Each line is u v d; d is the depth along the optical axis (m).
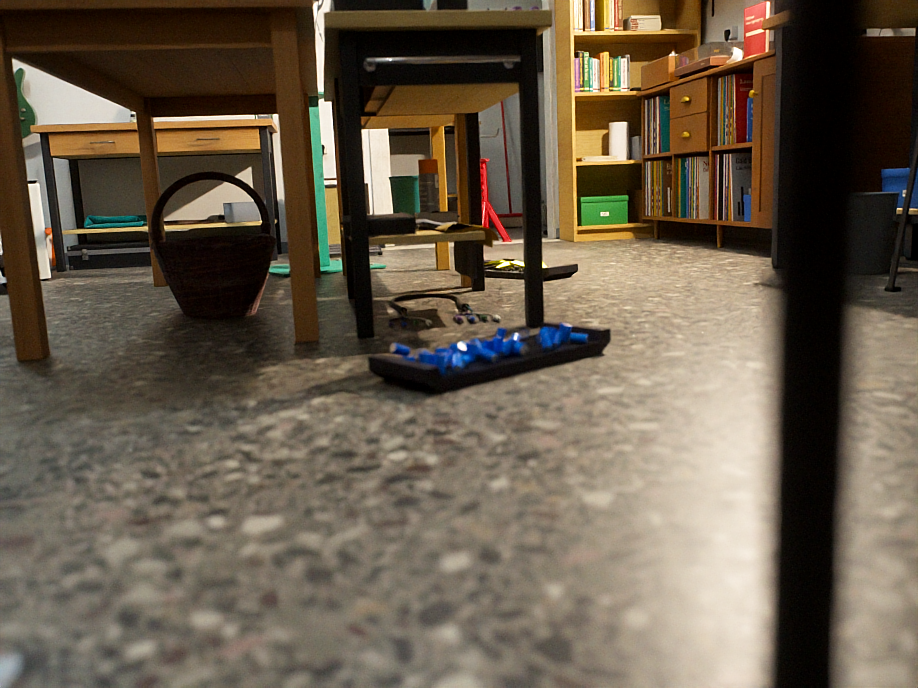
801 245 0.237
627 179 5.325
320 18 4.890
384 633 0.659
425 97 2.202
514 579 0.740
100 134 4.299
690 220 4.345
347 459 1.094
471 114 2.717
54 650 0.654
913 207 2.934
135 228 4.542
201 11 1.827
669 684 0.577
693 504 0.894
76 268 4.451
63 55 2.268
